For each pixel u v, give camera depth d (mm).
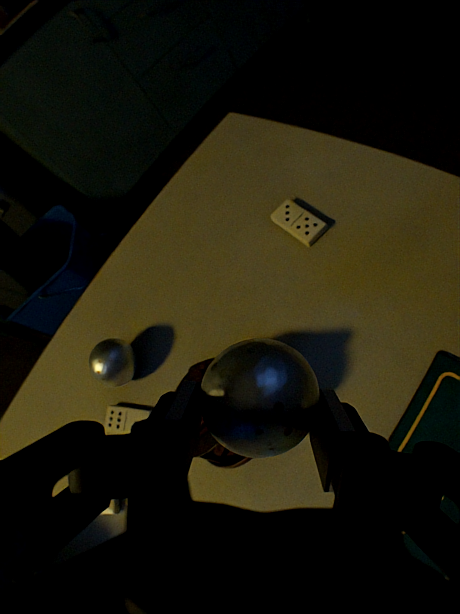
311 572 51
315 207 315
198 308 322
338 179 317
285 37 1711
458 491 71
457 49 1245
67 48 986
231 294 315
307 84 1480
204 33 1314
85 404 333
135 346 334
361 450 89
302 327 279
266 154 363
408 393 231
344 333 264
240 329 299
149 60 1223
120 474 90
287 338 280
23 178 1615
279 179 343
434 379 224
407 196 284
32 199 1706
